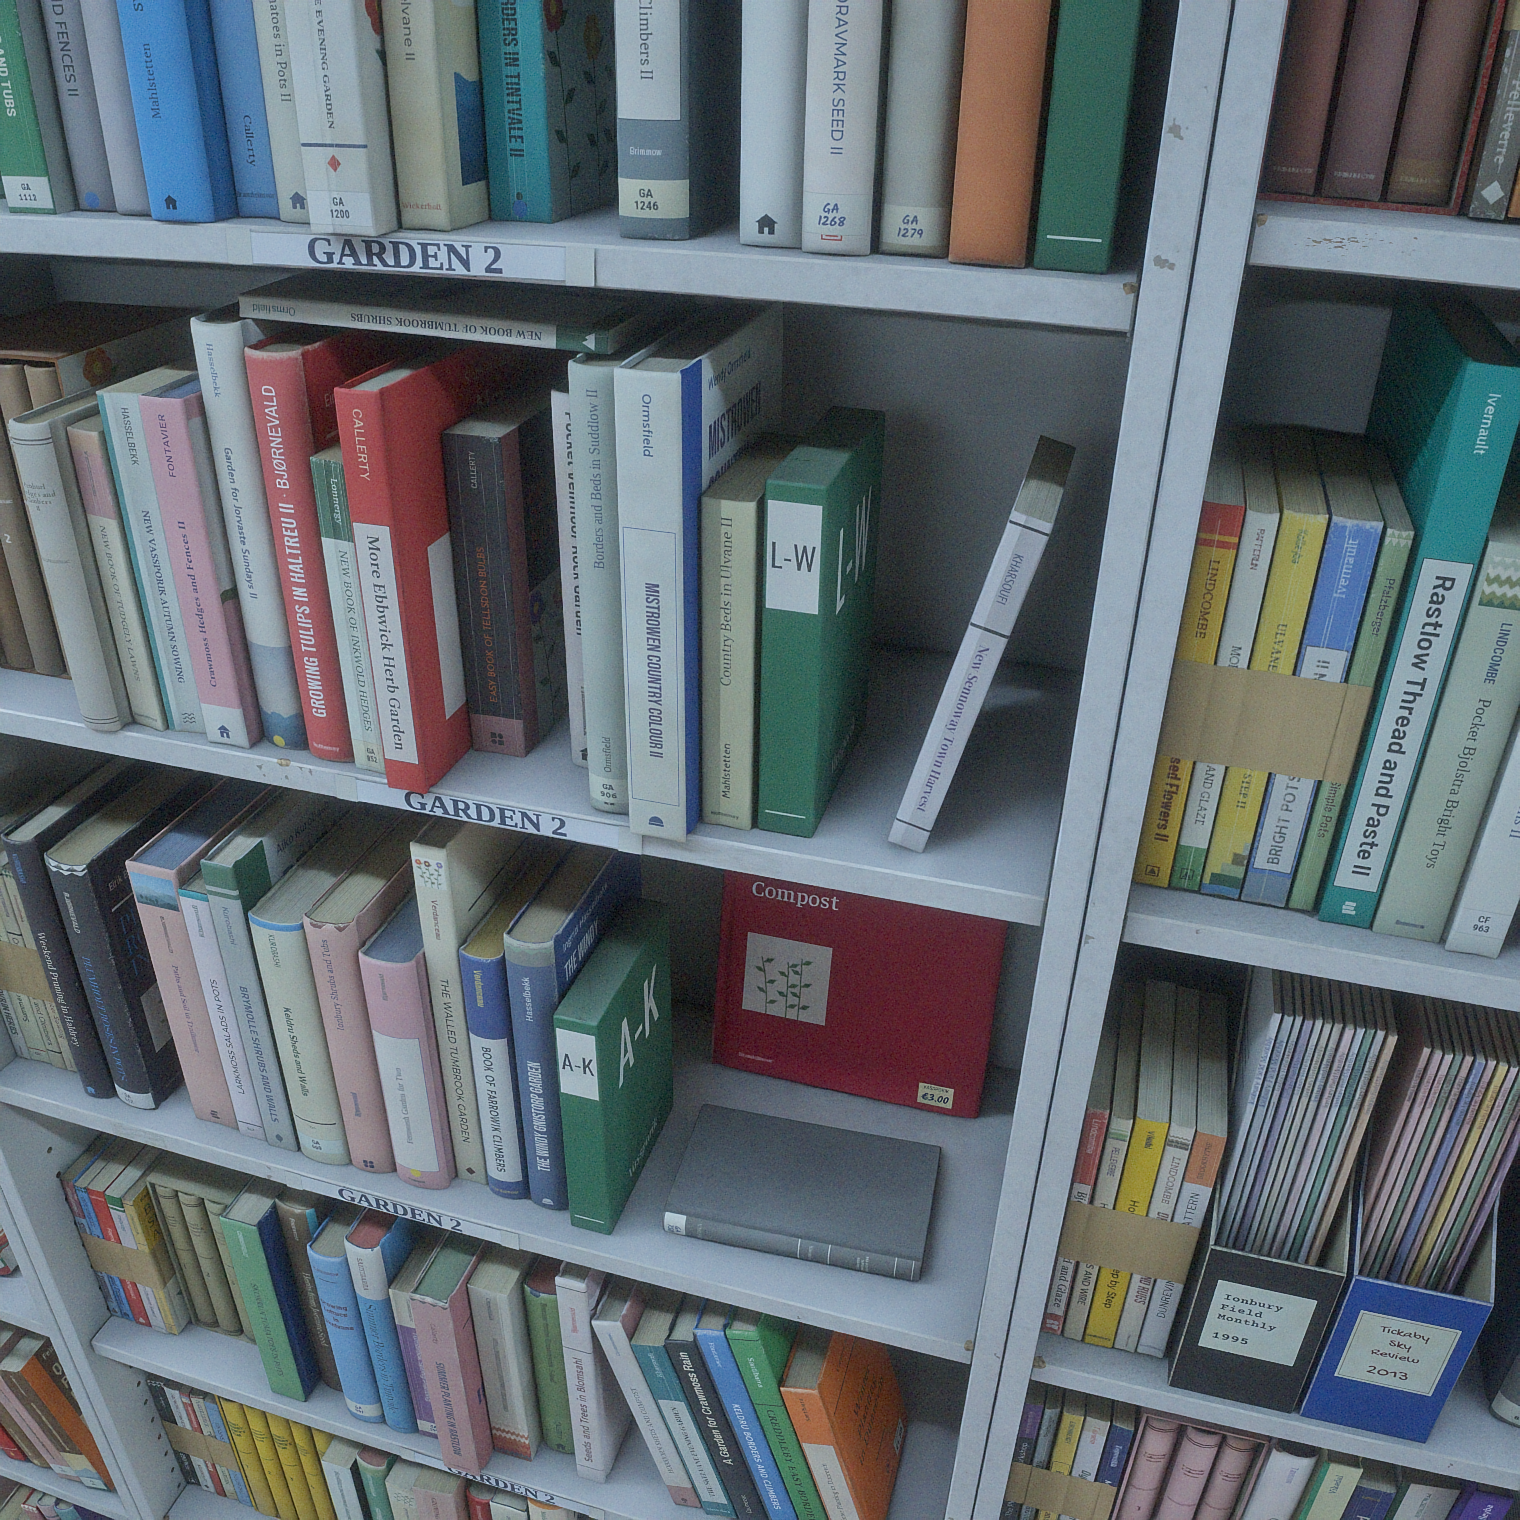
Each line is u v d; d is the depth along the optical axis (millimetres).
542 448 719
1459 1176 711
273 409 652
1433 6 477
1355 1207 750
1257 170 469
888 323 802
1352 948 625
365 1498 1211
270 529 698
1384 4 477
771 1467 991
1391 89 491
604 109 642
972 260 530
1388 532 550
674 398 576
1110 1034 793
